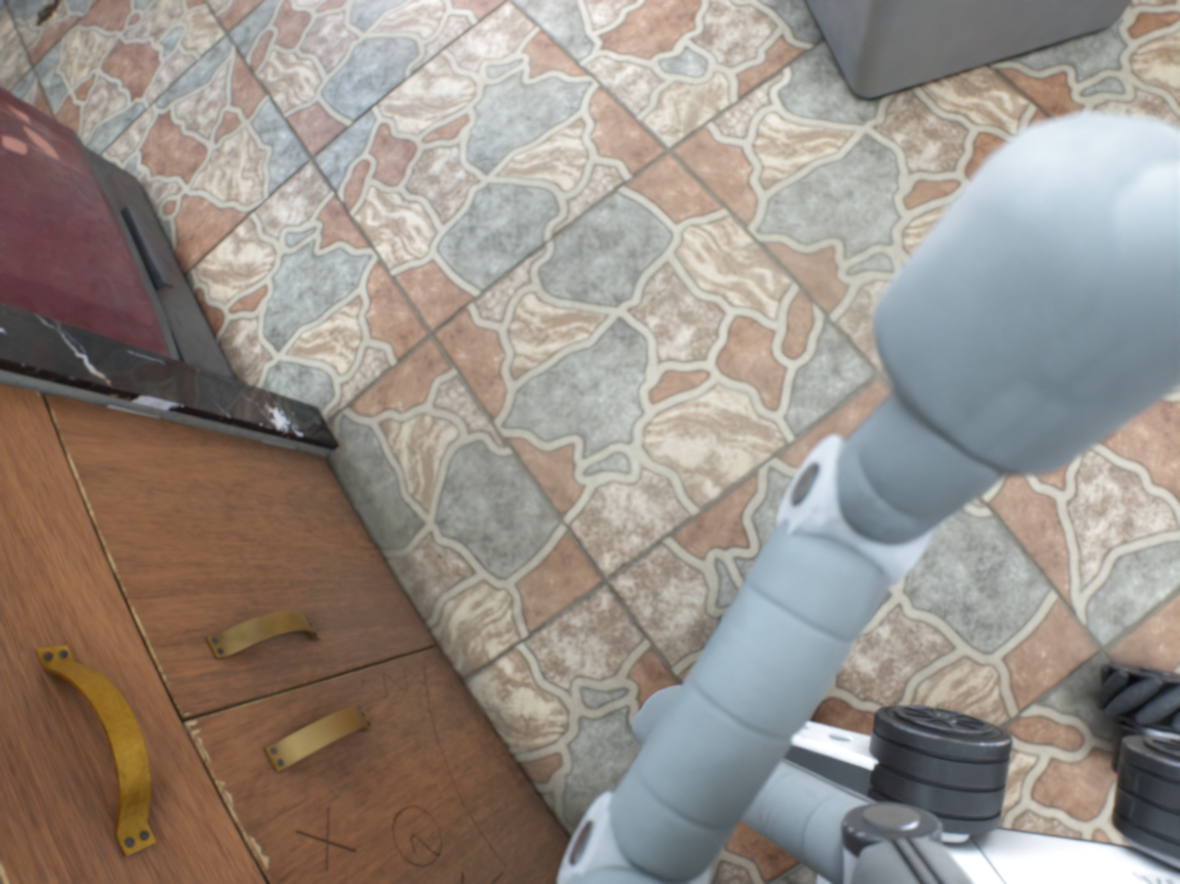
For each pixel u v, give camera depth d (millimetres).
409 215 905
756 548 740
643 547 768
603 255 829
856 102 783
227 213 990
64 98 1149
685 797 67
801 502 69
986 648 667
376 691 616
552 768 755
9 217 625
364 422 874
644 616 757
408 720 628
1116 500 655
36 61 1195
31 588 366
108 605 410
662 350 795
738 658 67
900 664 686
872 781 398
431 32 950
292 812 429
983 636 670
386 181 924
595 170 850
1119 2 665
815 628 65
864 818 89
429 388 858
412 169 916
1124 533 649
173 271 932
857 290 752
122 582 434
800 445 744
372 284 902
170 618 452
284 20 1031
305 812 439
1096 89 716
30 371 456
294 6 1031
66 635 368
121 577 436
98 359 531
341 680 582
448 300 870
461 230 882
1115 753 580
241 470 665
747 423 761
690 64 842
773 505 742
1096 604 646
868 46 681
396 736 594
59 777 309
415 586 824
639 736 166
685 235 809
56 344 494
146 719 380
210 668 455
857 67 726
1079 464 670
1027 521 675
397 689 650
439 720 675
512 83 900
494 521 813
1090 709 633
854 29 690
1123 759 387
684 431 776
